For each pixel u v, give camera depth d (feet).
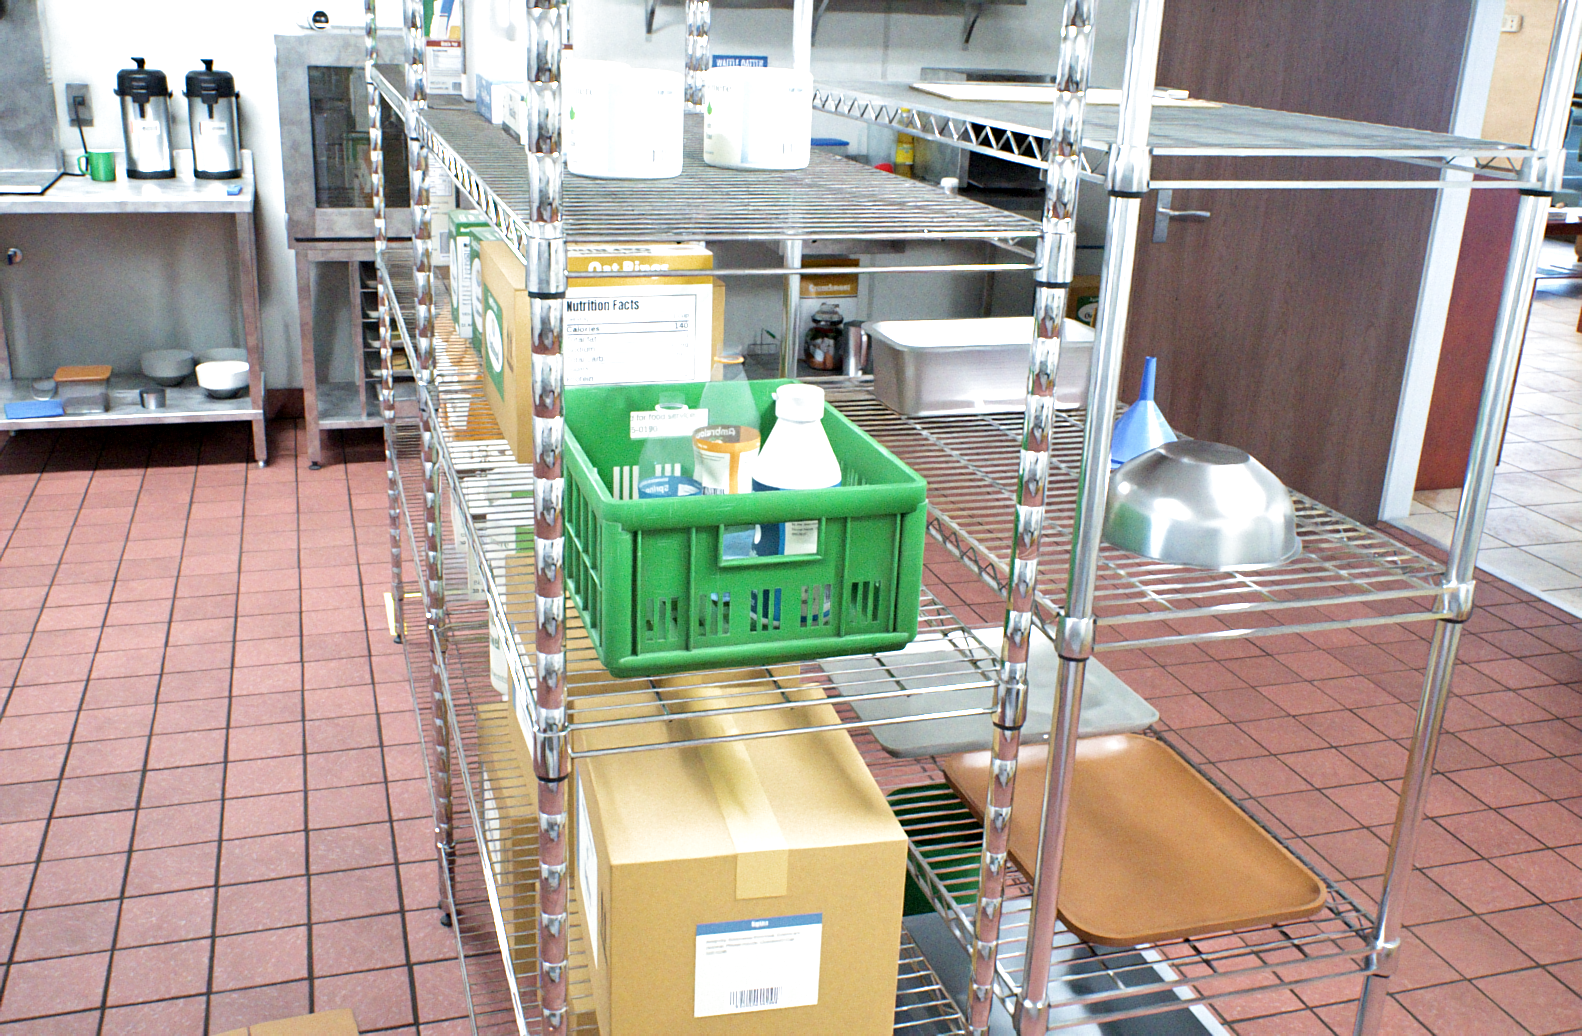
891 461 4.679
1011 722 4.489
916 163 19.015
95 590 13.034
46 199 14.847
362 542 14.390
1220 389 14.804
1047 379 4.153
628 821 4.646
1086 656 4.474
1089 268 20.780
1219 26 13.528
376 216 11.090
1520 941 8.830
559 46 3.505
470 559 8.263
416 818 9.697
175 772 10.136
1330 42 13.903
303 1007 7.870
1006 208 17.659
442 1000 7.972
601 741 5.132
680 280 5.674
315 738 10.652
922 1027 6.233
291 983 8.053
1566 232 29.107
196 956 8.246
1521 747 11.189
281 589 13.213
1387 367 15.301
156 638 12.150
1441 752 11.068
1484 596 14.090
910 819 7.913
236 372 16.441
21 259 16.858
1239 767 10.740
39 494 15.358
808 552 4.606
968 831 5.915
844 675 7.216
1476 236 16.227
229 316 17.715
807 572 4.459
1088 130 4.484
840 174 5.196
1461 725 11.505
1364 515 15.843
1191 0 13.368
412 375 16.575
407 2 6.952
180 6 16.503
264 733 10.694
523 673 4.418
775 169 5.140
